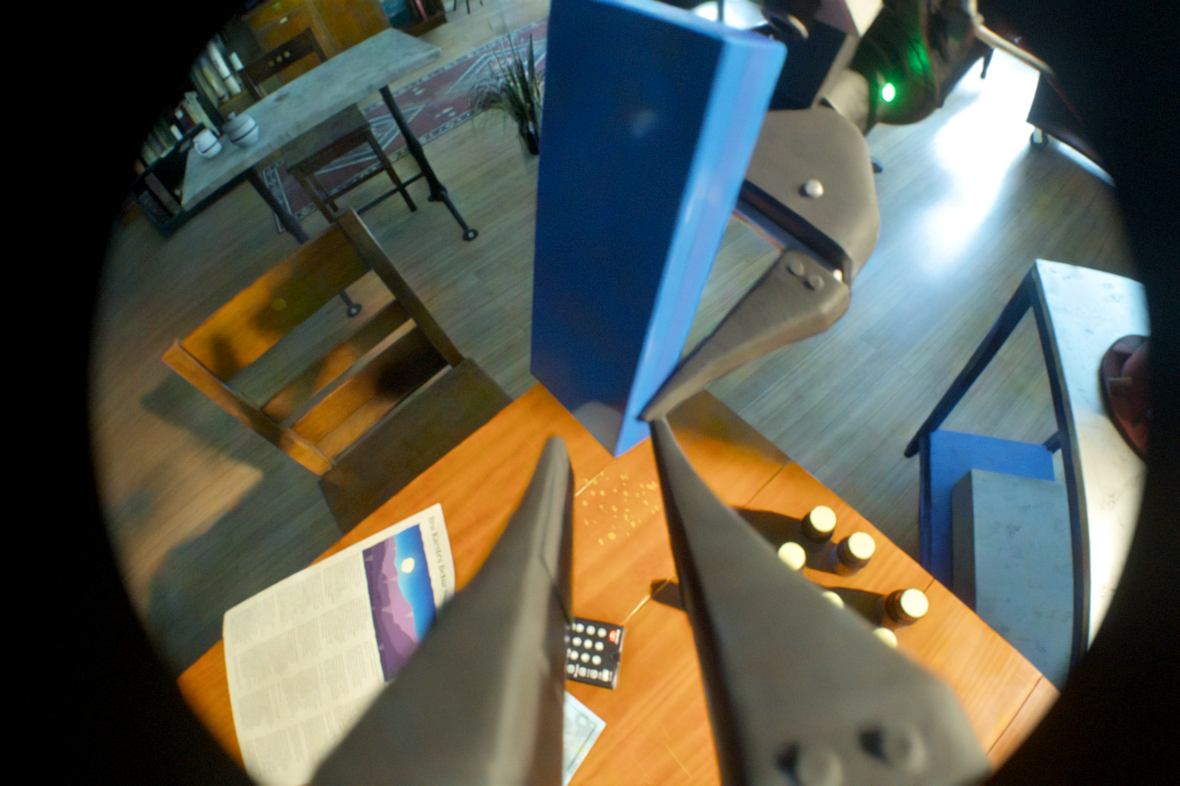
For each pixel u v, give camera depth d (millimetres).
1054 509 789
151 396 1872
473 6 4095
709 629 61
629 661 381
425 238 2040
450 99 2845
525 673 63
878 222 159
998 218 1521
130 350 2138
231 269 2290
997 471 945
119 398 1937
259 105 1536
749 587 66
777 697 51
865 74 162
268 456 1537
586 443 500
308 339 1828
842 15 131
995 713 304
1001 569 760
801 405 1284
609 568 426
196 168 1339
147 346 2106
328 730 383
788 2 131
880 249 1535
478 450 520
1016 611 717
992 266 1415
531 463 499
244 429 1630
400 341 963
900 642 349
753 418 1289
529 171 2176
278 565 1302
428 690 59
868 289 1454
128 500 1564
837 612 59
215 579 1311
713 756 333
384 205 2276
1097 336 533
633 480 468
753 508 432
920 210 1602
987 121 1835
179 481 1558
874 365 1307
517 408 541
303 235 1733
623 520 448
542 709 66
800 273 168
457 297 1783
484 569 80
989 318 1316
